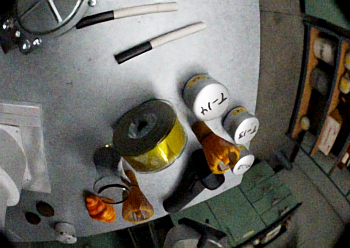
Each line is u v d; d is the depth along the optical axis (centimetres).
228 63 30.8
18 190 18.8
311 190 215.8
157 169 24.5
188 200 42.4
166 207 43.8
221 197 183.0
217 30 26.6
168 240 19.5
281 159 233.6
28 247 103.3
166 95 30.2
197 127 34.2
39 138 24.0
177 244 16.3
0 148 17.2
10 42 12.3
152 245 200.8
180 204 43.2
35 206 33.0
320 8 93.9
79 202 36.9
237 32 27.8
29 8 10.4
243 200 174.9
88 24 19.0
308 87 169.7
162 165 24.3
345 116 133.7
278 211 154.0
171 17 23.4
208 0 23.3
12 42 12.4
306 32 140.4
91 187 35.5
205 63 29.3
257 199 171.9
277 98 175.4
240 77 33.3
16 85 19.5
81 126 27.6
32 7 10.5
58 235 35.2
